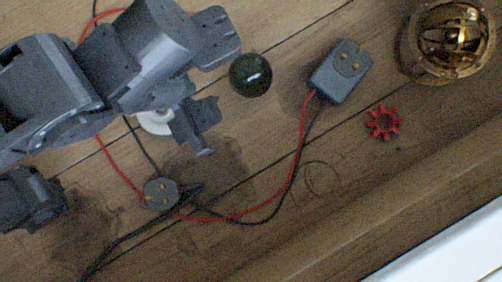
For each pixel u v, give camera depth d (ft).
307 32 2.518
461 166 1.916
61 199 2.402
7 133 1.071
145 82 1.287
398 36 2.456
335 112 2.500
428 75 2.509
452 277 1.326
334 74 2.354
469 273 1.326
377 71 2.509
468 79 2.507
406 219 1.825
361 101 2.502
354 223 2.020
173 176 2.488
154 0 1.247
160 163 2.491
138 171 2.490
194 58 1.445
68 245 2.474
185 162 2.491
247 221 2.479
